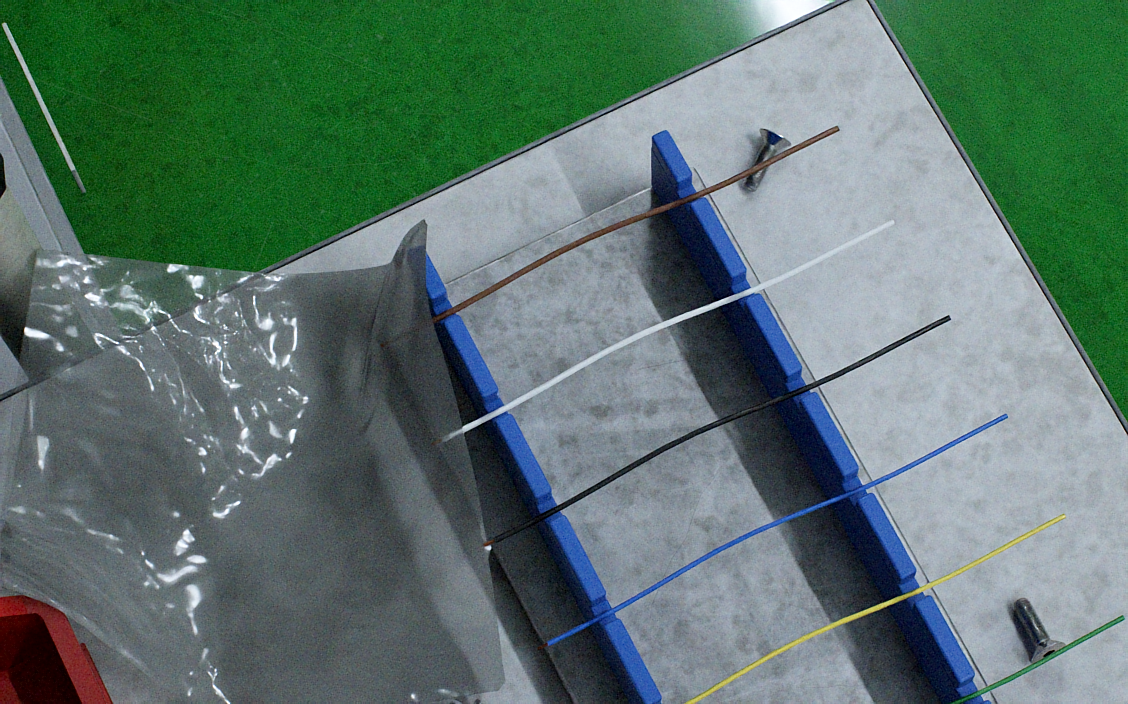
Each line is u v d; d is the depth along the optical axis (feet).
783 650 2.781
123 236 6.122
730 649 2.894
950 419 2.996
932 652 2.793
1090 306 6.019
